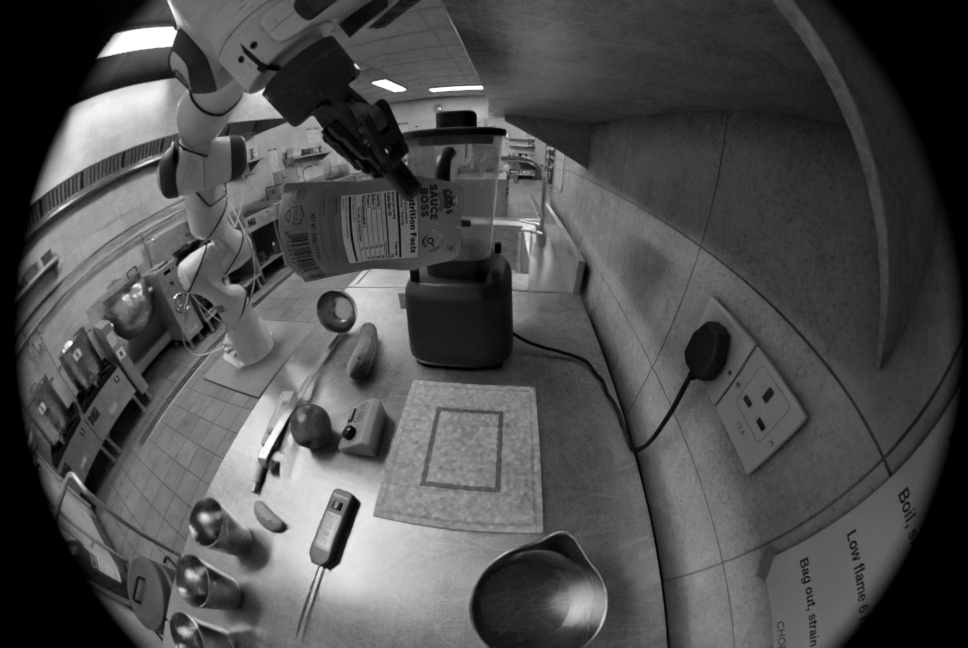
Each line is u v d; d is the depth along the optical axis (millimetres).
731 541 154
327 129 181
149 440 924
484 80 262
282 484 309
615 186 528
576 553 185
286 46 89
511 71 221
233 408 1359
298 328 831
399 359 546
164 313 1498
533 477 352
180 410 1226
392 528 288
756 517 136
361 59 2298
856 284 73
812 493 86
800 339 131
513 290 780
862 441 55
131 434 871
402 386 489
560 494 333
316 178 4431
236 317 602
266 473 316
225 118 225
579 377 513
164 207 1491
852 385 74
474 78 3968
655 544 281
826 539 52
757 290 183
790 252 138
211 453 1056
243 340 640
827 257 98
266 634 121
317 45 106
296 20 75
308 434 337
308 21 80
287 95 122
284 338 785
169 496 714
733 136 175
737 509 164
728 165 197
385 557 255
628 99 268
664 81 161
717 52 72
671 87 170
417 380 497
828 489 72
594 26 96
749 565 117
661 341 369
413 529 290
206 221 408
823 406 99
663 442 332
